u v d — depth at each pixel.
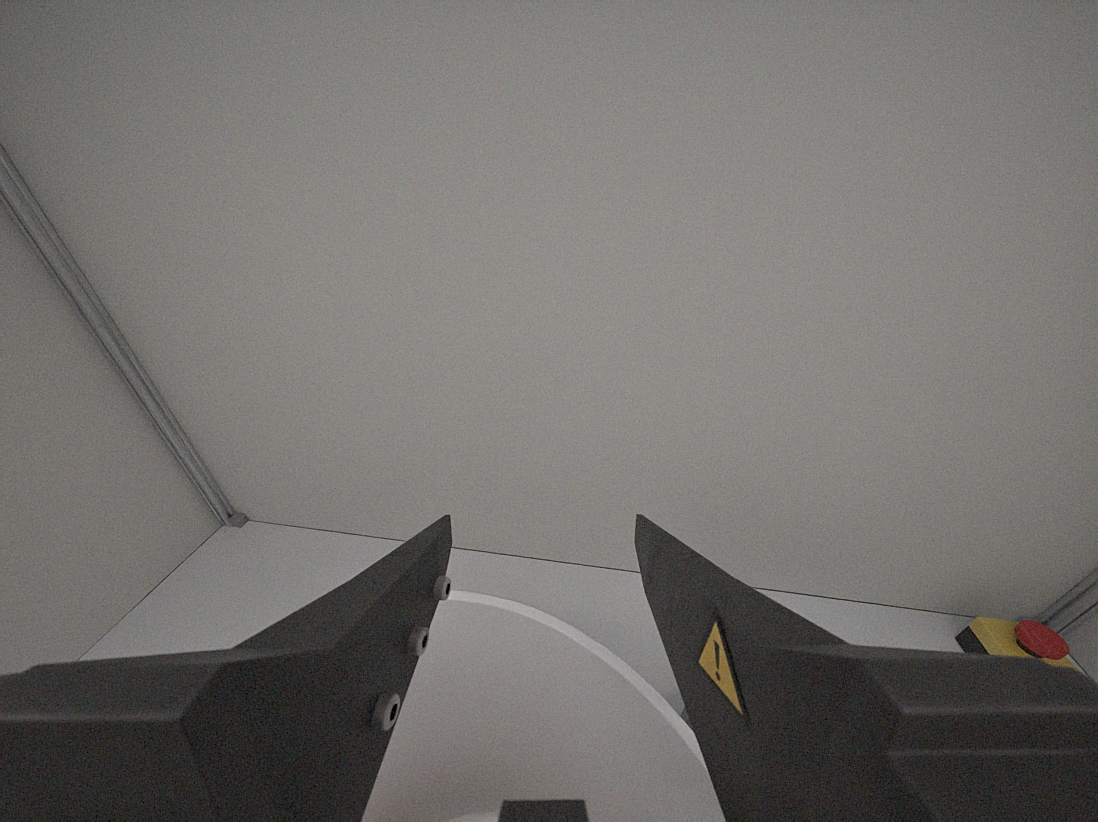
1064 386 0.372
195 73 0.347
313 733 0.061
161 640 0.541
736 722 0.071
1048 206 0.304
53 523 0.487
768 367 0.408
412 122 0.341
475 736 0.300
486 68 0.313
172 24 0.330
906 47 0.270
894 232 0.328
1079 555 0.472
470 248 0.391
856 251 0.340
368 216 0.390
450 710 0.279
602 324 0.411
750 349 0.401
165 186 0.406
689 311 0.390
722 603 0.076
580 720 0.230
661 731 0.172
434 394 0.496
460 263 0.401
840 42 0.274
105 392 0.528
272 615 0.568
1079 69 0.263
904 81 0.279
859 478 0.463
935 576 0.527
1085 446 0.400
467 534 0.638
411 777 0.319
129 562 0.571
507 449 0.526
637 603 0.578
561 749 0.266
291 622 0.071
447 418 0.514
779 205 0.331
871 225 0.328
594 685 0.201
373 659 0.077
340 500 0.643
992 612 0.546
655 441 0.481
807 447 0.452
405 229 0.391
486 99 0.324
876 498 0.474
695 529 0.551
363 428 0.547
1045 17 0.254
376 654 0.078
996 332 0.357
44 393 0.470
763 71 0.288
